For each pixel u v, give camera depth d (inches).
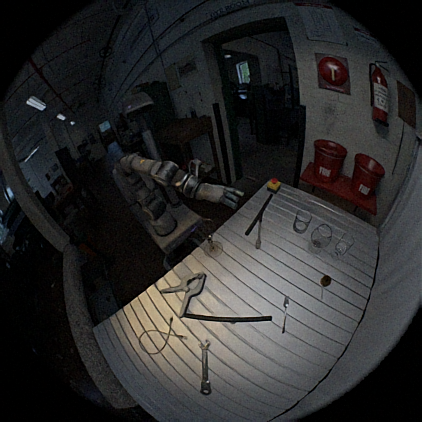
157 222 28.78
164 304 20.11
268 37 65.97
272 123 120.38
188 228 31.64
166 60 56.02
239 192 14.62
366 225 20.11
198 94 60.74
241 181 91.54
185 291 20.24
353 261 16.67
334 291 14.81
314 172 36.82
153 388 7.40
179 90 68.08
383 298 6.18
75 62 49.97
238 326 15.87
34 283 41.66
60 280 53.30
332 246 20.63
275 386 6.31
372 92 11.01
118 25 35.00
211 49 41.77
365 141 22.85
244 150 125.37
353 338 6.55
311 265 19.72
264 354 11.72
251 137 148.61
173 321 17.70
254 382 8.11
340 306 12.45
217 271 23.47
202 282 21.28
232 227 29.87
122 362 10.67
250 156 114.71
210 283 22.05
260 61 76.18
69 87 92.28
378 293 8.32
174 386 8.24
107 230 82.68
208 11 20.90
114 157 234.74
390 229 12.44
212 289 21.19
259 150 120.63
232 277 22.12
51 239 43.76
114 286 51.01
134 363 11.02
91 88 140.55
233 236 28.20
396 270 6.25
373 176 19.57
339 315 11.43
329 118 29.08
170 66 57.41
